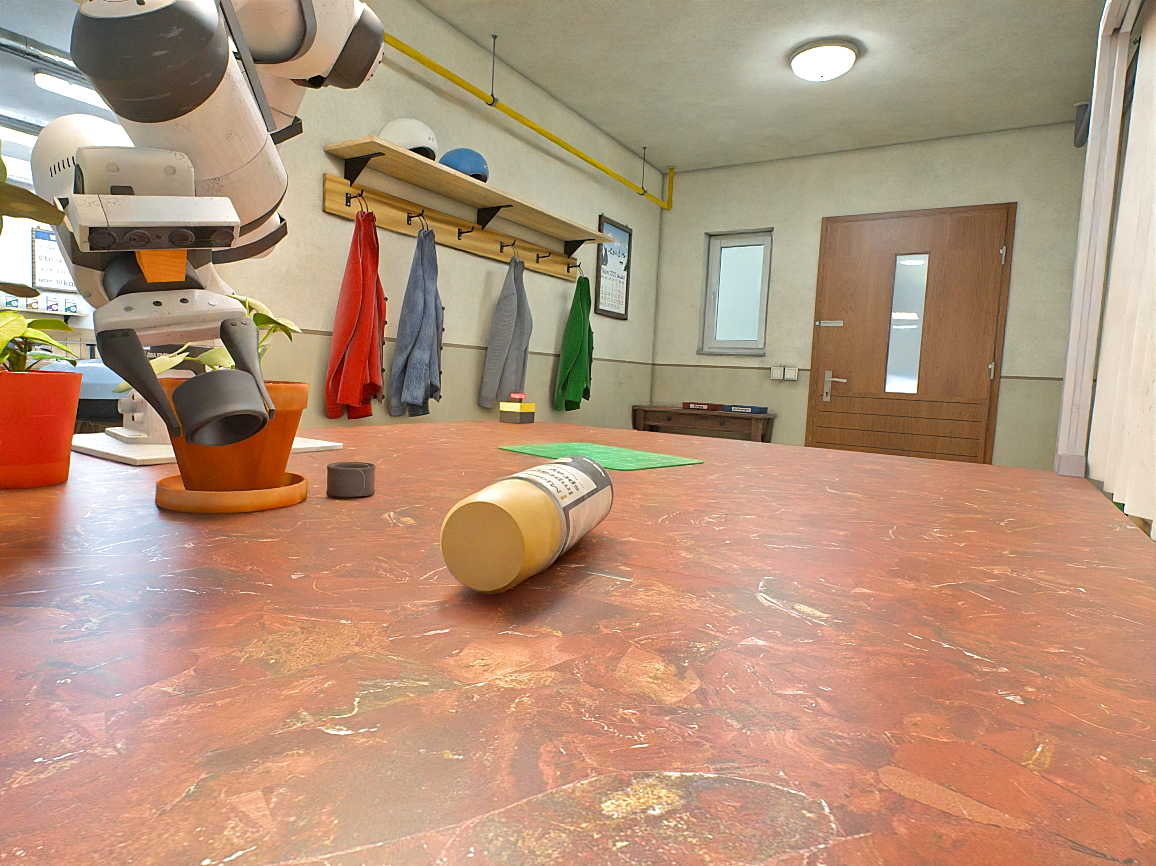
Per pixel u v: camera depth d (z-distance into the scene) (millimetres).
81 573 396
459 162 2779
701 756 235
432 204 2939
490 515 374
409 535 524
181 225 419
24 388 614
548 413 3870
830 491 853
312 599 372
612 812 202
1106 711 284
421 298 2699
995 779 230
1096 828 206
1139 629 390
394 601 375
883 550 552
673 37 2953
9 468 618
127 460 794
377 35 820
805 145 4195
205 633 319
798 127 3909
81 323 5822
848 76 3240
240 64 849
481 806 202
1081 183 3631
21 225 5408
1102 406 1117
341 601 371
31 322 689
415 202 2852
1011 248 3801
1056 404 3727
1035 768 238
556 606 380
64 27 3136
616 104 3708
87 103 4083
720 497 768
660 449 1264
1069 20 2669
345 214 2525
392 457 969
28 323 688
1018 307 3804
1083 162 3623
